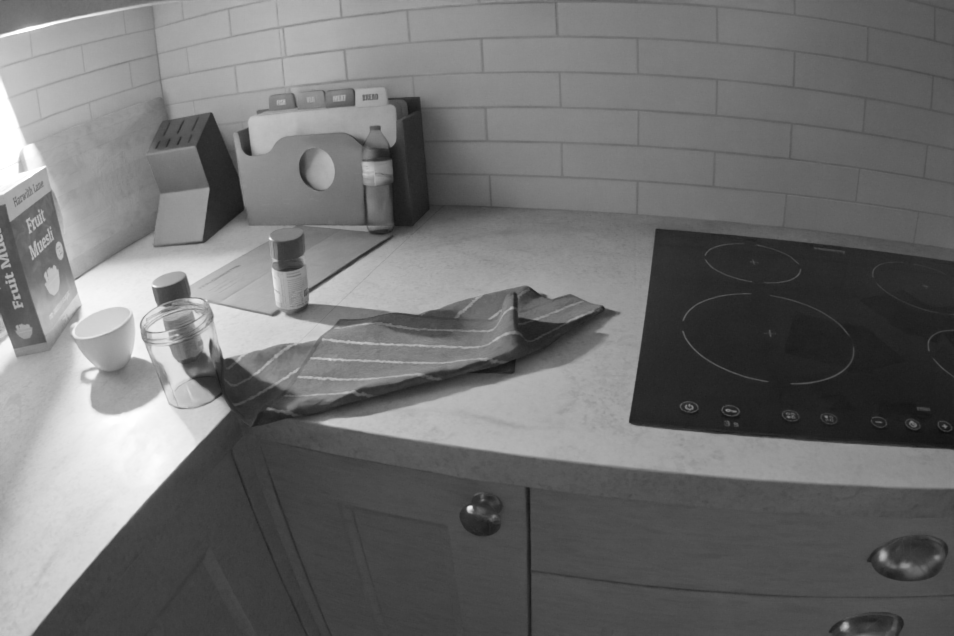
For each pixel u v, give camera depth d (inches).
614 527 22.73
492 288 32.85
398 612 30.22
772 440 20.69
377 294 33.02
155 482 20.26
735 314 28.61
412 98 41.20
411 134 40.36
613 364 25.83
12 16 20.55
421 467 22.80
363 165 38.85
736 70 35.37
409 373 25.13
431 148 43.82
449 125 42.63
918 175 34.28
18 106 32.93
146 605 19.90
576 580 24.75
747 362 24.91
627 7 35.47
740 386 23.45
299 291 30.81
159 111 46.43
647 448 21.01
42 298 29.31
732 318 28.28
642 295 31.25
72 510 18.67
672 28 35.32
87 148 39.36
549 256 36.23
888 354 24.49
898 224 36.31
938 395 21.40
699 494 19.96
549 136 41.12
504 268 35.04
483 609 27.46
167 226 43.01
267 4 41.38
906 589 20.47
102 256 41.39
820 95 34.31
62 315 31.83
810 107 34.92
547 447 21.47
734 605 23.21
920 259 33.73
